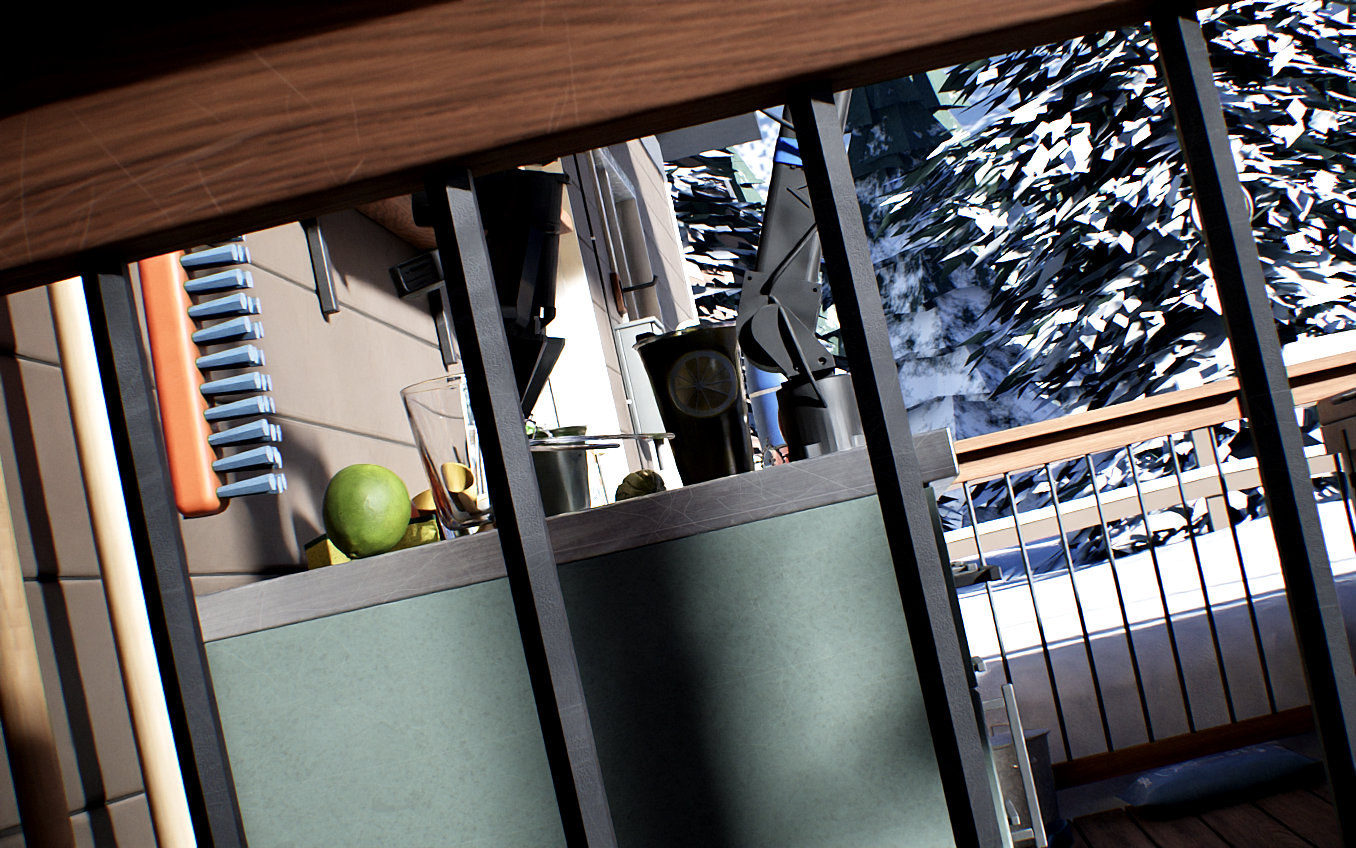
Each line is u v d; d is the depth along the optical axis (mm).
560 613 686
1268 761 5658
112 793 1489
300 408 2258
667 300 7587
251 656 1750
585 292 5177
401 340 2863
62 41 695
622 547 1730
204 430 1643
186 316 1649
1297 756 5655
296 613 1749
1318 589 663
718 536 1724
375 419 2602
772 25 676
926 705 675
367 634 1743
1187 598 7911
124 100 692
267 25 689
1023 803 5780
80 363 1399
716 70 676
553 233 1787
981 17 670
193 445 1638
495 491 689
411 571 1743
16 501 1439
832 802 1705
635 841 1716
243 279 1659
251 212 691
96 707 1498
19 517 1438
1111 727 6231
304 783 1741
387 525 1751
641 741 1720
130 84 692
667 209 8658
